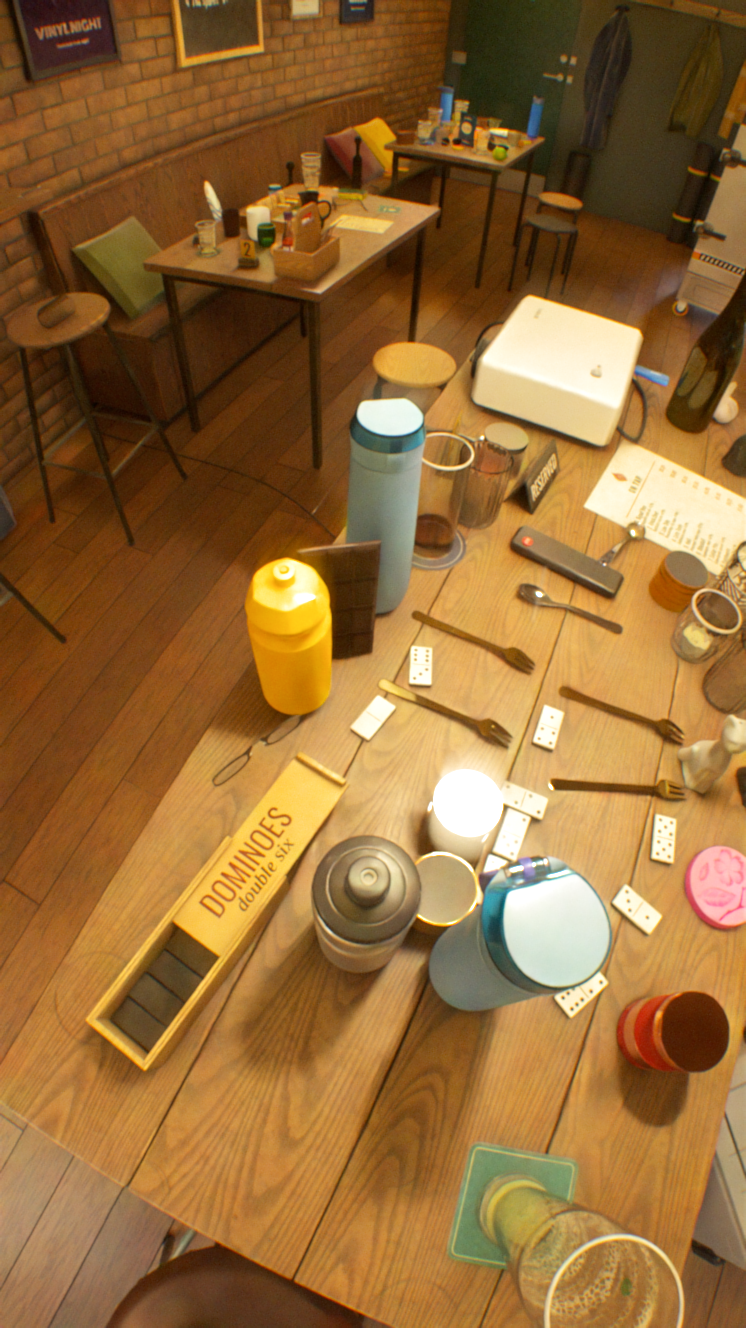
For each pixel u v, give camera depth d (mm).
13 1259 998
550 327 909
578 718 638
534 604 717
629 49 3297
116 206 2009
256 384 2631
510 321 912
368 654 668
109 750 1666
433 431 881
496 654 676
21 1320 934
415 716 631
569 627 702
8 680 1768
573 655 681
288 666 532
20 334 1491
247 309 2513
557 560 734
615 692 658
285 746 607
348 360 2770
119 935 501
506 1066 460
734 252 2874
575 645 688
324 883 355
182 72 1975
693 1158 417
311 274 1672
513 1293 366
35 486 2236
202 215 2433
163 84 1928
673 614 722
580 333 907
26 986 1319
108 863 1499
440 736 620
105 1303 974
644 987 495
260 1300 515
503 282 3399
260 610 486
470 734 623
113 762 1648
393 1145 425
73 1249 1026
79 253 1932
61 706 1731
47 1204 1071
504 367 836
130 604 1938
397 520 566
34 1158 1117
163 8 1720
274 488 2241
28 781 1601
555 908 293
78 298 1607
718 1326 968
